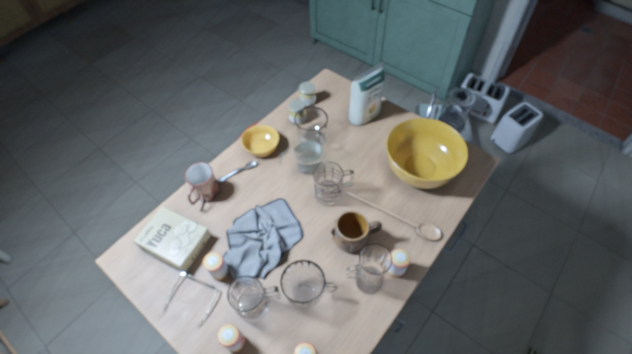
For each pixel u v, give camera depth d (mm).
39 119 2596
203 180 1132
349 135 1246
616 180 2206
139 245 982
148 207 2149
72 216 2118
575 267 1889
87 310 1800
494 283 1855
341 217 988
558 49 2979
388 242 1020
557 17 3266
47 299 1830
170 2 3477
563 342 1674
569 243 1970
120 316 1784
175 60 2943
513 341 1689
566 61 2886
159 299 936
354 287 949
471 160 1179
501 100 2329
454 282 1864
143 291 948
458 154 1117
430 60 2382
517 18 2232
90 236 2042
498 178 2229
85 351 1685
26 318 1772
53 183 2260
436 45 2278
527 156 2324
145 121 2553
